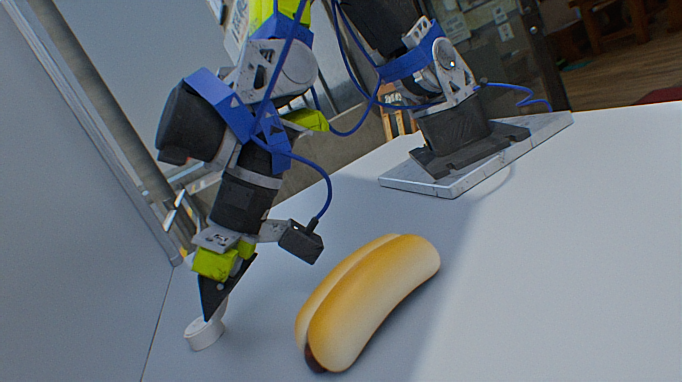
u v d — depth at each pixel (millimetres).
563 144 455
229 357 363
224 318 449
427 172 534
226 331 416
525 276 275
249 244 367
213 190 3966
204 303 369
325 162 4348
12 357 257
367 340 275
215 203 378
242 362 344
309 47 390
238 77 336
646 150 356
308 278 443
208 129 332
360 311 270
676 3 3895
